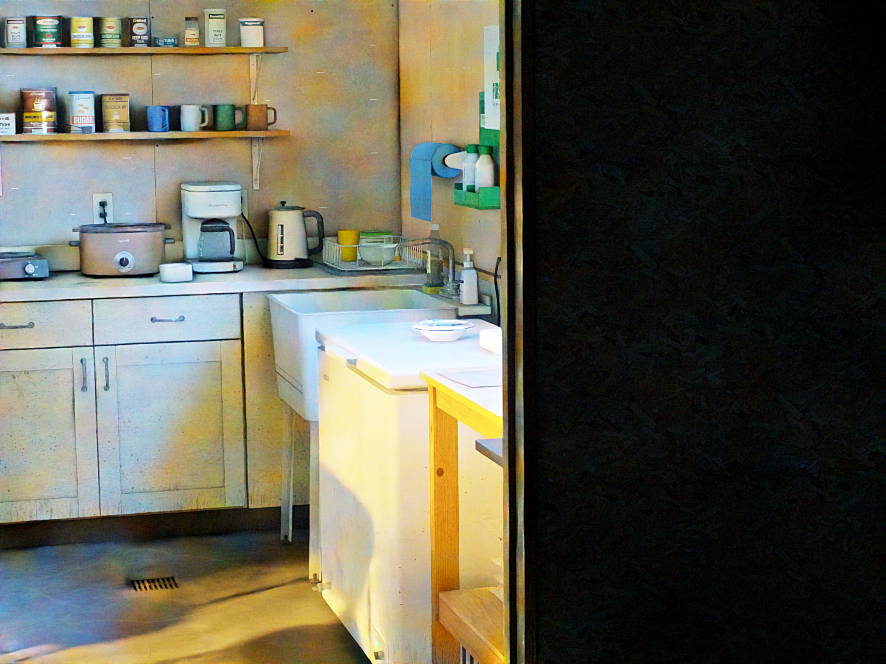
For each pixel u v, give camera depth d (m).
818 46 2.699
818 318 2.756
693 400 2.718
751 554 2.776
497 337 4.665
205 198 6.360
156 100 6.638
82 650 5.018
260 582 5.699
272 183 6.790
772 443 2.762
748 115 2.683
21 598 5.548
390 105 6.871
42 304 6.007
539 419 2.657
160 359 6.134
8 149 6.522
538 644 2.702
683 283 2.690
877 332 2.785
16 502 6.067
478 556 4.548
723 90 2.668
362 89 6.835
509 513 2.700
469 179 5.718
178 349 6.146
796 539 2.793
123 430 6.139
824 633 2.827
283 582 5.696
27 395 6.040
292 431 6.114
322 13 6.759
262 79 6.731
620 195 2.646
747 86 2.677
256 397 6.239
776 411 2.757
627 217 2.653
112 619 5.313
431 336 4.950
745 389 2.738
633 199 2.652
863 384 2.790
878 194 2.756
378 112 6.862
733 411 2.738
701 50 2.651
